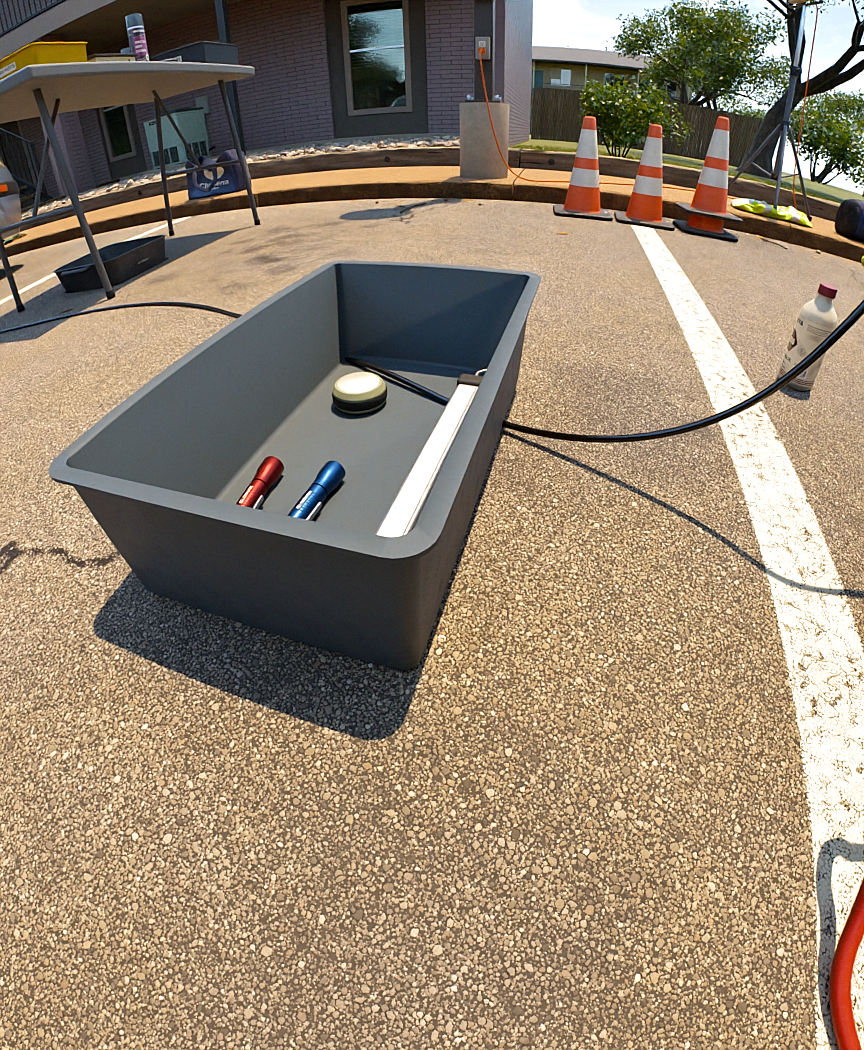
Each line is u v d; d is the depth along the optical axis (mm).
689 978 222
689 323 987
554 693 387
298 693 393
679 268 1354
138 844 293
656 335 924
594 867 285
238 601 403
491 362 445
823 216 2622
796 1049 172
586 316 989
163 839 298
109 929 244
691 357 851
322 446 636
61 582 481
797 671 380
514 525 531
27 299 1567
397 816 319
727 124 1555
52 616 446
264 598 382
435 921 266
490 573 483
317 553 311
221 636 433
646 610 443
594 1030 207
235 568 362
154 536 370
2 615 444
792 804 296
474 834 308
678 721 360
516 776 339
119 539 398
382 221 1860
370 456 618
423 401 714
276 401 652
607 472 595
